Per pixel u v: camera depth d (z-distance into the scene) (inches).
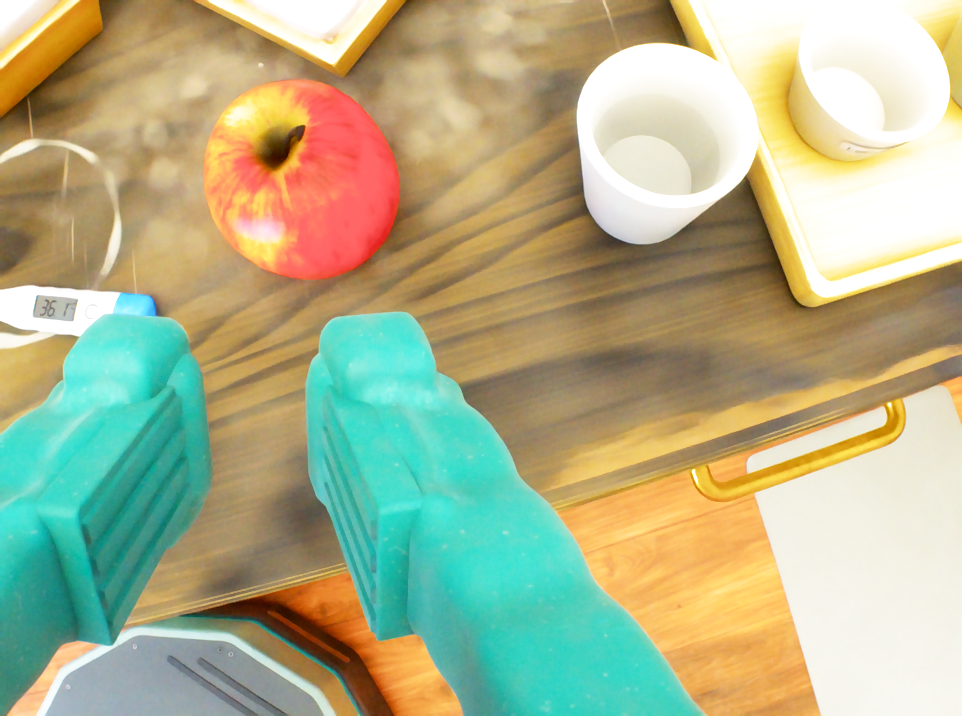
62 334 11.61
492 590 2.87
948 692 41.74
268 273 11.57
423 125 11.84
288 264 9.83
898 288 11.00
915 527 43.62
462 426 3.91
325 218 9.27
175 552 10.92
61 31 11.46
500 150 11.70
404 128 11.85
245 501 11.00
